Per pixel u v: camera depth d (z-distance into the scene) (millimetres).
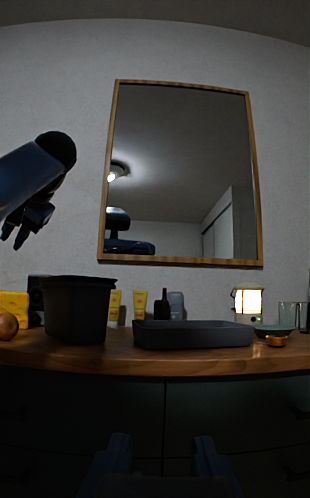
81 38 1088
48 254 952
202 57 1108
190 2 1013
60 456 417
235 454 436
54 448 418
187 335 525
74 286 520
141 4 1035
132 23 1118
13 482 364
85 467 417
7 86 1032
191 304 961
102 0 1004
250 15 1049
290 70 1138
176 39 1116
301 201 1040
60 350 457
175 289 964
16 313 663
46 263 948
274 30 1116
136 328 583
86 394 436
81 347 501
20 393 428
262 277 989
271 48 1152
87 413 431
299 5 934
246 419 445
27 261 944
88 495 77
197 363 436
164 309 778
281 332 625
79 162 1002
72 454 420
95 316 552
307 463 439
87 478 88
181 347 524
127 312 945
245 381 454
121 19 1119
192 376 451
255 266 992
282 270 997
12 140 999
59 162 382
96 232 972
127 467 100
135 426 433
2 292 648
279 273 995
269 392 454
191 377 450
